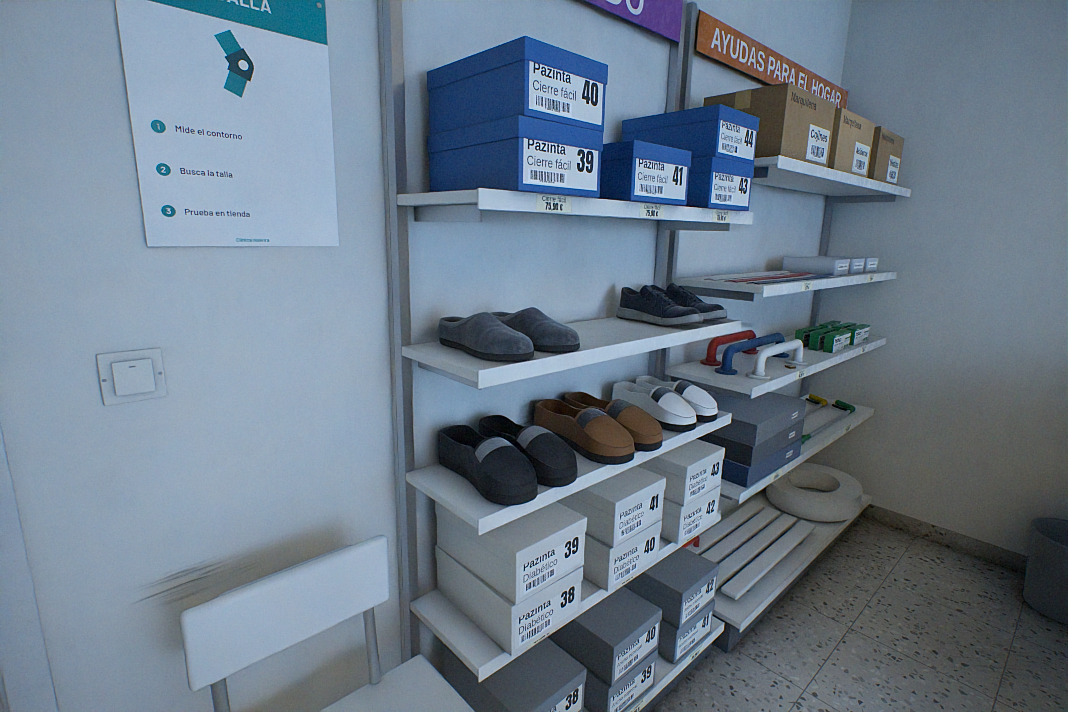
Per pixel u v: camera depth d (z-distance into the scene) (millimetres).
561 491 1129
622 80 1463
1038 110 2026
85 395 813
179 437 908
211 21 832
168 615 944
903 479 2513
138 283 833
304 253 994
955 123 2208
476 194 862
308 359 1033
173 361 883
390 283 1105
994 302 2192
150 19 783
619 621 1388
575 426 1291
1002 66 2083
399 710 1010
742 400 1909
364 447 1147
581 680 1229
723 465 1754
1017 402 2180
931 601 2050
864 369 2573
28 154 727
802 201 2382
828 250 2620
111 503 859
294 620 930
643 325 1431
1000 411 2223
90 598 862
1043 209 2051
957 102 2195
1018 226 2109
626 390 1566
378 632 1255
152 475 890
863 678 1682
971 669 1728
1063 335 2056
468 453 1118
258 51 882
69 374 796
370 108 1030
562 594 1158
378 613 1246
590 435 1240
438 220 1016
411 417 1155
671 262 1730
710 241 1915
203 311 899
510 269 1310
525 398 1422
